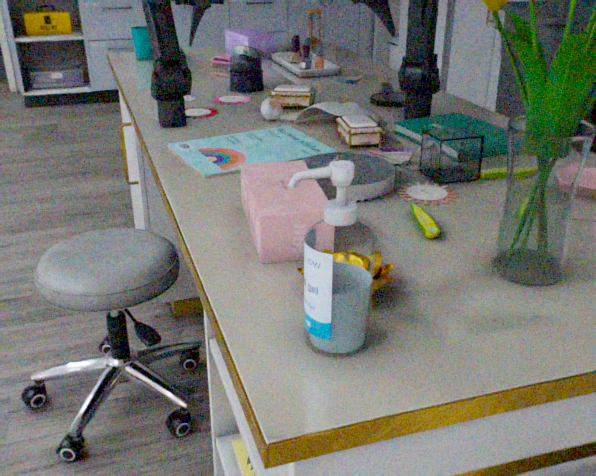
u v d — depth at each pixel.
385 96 1.671
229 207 1.056
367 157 1.182
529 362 0.682
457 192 1.100
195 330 2.147
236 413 0.968
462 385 0.649
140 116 1.555
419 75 1.425
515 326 0.742
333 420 0.604
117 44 4.673
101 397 1.680
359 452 0.672
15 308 2.285
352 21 5.123
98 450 1.671
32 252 2.669
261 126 1.475
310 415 0.610
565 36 0.734
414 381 0.654
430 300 0.792
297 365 0.678
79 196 3.209
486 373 0.666
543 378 0.659
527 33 0.793
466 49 3.963
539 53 0.789
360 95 1.727
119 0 4.565
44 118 4.477
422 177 1.172
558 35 2.284
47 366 1.986
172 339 2.102
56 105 4.779
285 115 1.557
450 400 0.629
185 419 1.689
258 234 0.878
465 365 0.677
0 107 4.734
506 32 0.700
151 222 2.025
